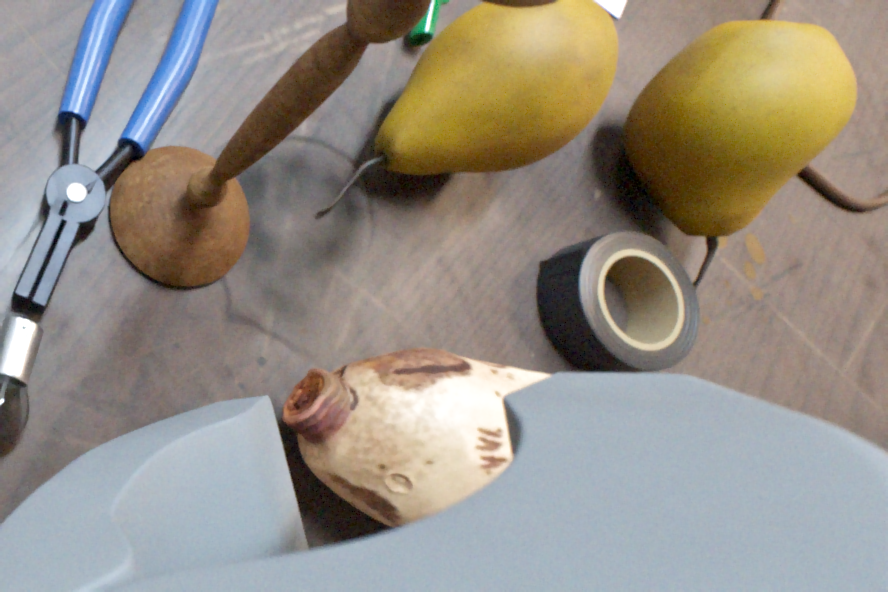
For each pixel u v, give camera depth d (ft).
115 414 0.665
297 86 0.419
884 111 0.905
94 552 0.199
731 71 0.654
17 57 0.719
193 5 0.713
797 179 0.857
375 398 0.543
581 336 0.714
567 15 0.581
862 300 0.837
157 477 0.272
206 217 0.657
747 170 0.674
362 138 0.766
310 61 0.401
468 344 0.738
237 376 0.691
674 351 0.709
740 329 0.799
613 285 0.782
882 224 0.867
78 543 0.209
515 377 0.550
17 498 0.637
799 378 0.800
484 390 0.516
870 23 0.934
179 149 0.703
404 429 0.520
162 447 0.283
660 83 0.720
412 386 0.532
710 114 0.667
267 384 0.695
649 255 0.726
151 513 0.261
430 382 0.528
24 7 0.732
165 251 0.668
